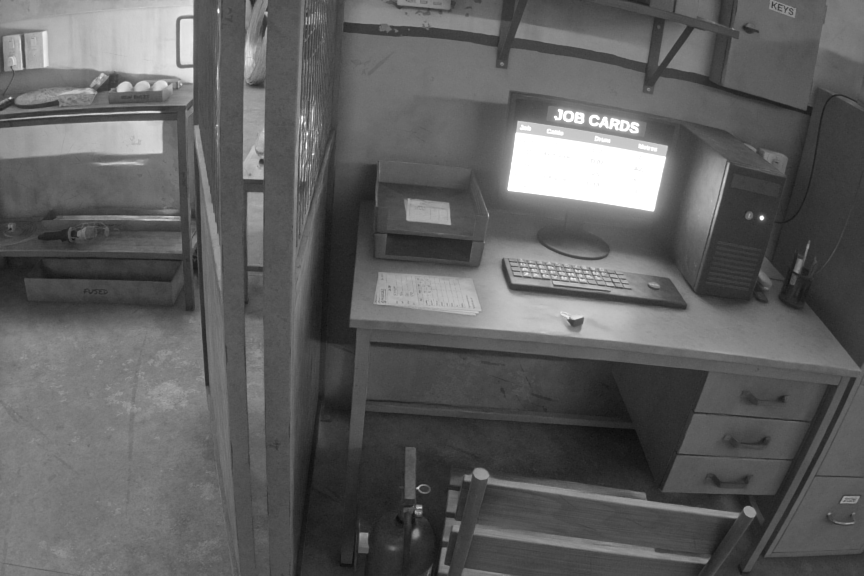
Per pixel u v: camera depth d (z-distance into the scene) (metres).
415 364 2.313
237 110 0.842
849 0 1.462
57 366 2.535
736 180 1.450
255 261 3.280
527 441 2.351
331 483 2.142
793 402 1.561
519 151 1.673
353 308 1.462
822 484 1.763
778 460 1.674
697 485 1.730
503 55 1.699
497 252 1.732
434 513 2.066
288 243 0.939
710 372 1.523
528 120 1.623
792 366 1.442
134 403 2.388
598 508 0.986
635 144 1.635
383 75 1.772
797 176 1.815
